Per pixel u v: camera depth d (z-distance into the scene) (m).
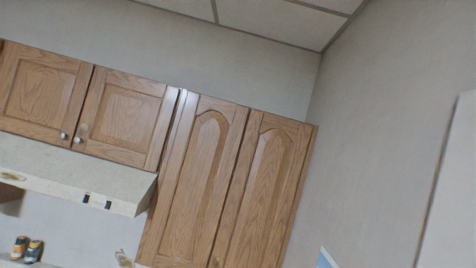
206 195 1.050
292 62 1.390
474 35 0.389
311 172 1.012
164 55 1.385
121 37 1.386
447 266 0.312
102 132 1.051
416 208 0.410
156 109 1.062
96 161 1.040
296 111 1.381
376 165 0.561
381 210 0.500
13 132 1.047
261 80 1.385
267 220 1.047
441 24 0.472
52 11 1.387
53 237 1.349
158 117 1.053
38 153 1.006
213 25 1.392
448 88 0.412
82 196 0.916
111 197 0.917
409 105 0.502
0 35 1.381
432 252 0.336
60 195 0.916
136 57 1.383
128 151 1.048
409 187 0.439
